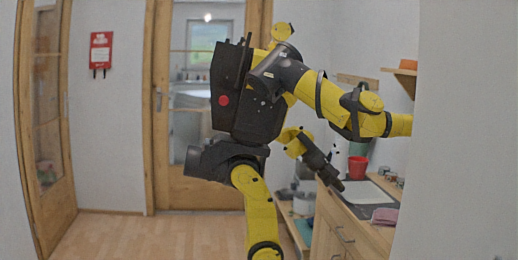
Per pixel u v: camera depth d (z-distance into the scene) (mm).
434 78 613
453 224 541
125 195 2873
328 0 2803
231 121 1160
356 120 909
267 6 2721
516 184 396
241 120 1154
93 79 2621
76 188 2782
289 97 1142
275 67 971
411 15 1640
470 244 487
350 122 951
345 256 1404
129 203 2894
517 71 393
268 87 962
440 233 577
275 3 2741
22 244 1681
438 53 594
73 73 2576
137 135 2786
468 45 504
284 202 2754
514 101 404
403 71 1458
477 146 491
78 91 2616
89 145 2728
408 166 709
